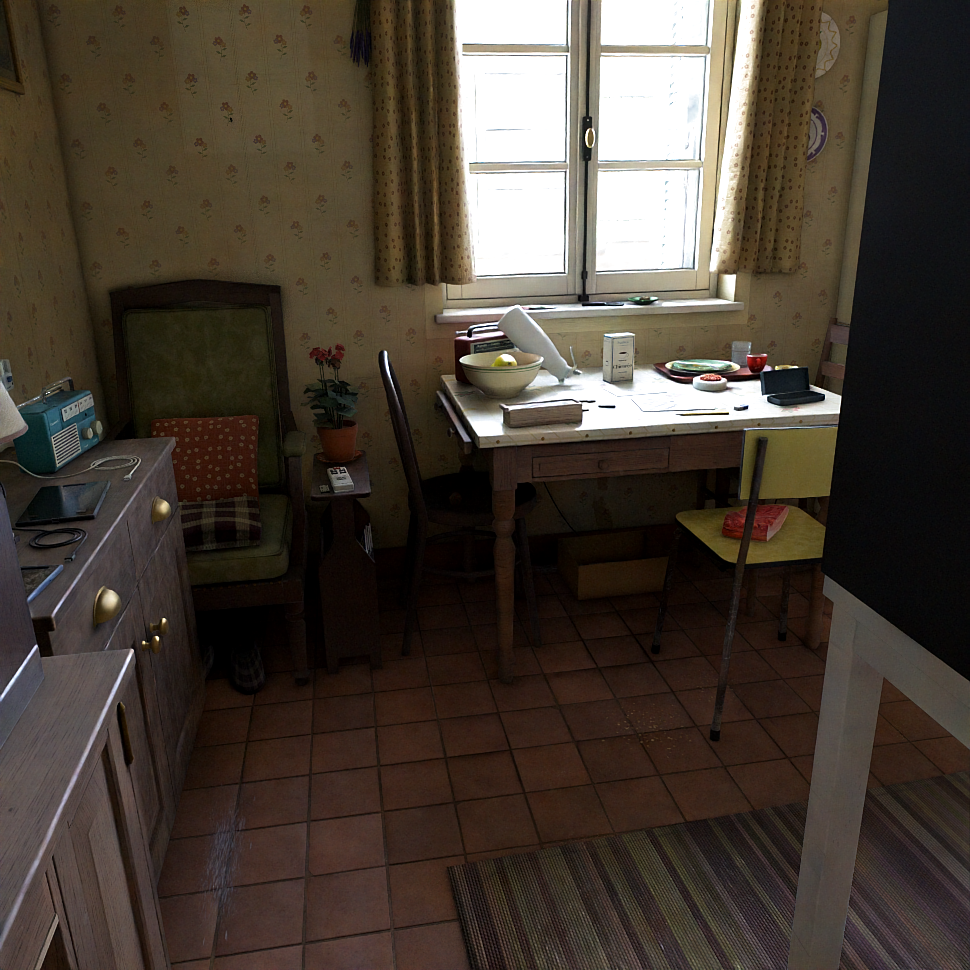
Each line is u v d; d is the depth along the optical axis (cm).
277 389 281.4
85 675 103.5
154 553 172.9
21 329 206.8
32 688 98.8
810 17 261.6
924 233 79.1
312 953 153.8
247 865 174.7
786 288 300.6
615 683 237.3
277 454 267.3
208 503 238.7
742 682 236.4
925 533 82.2
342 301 275.9
